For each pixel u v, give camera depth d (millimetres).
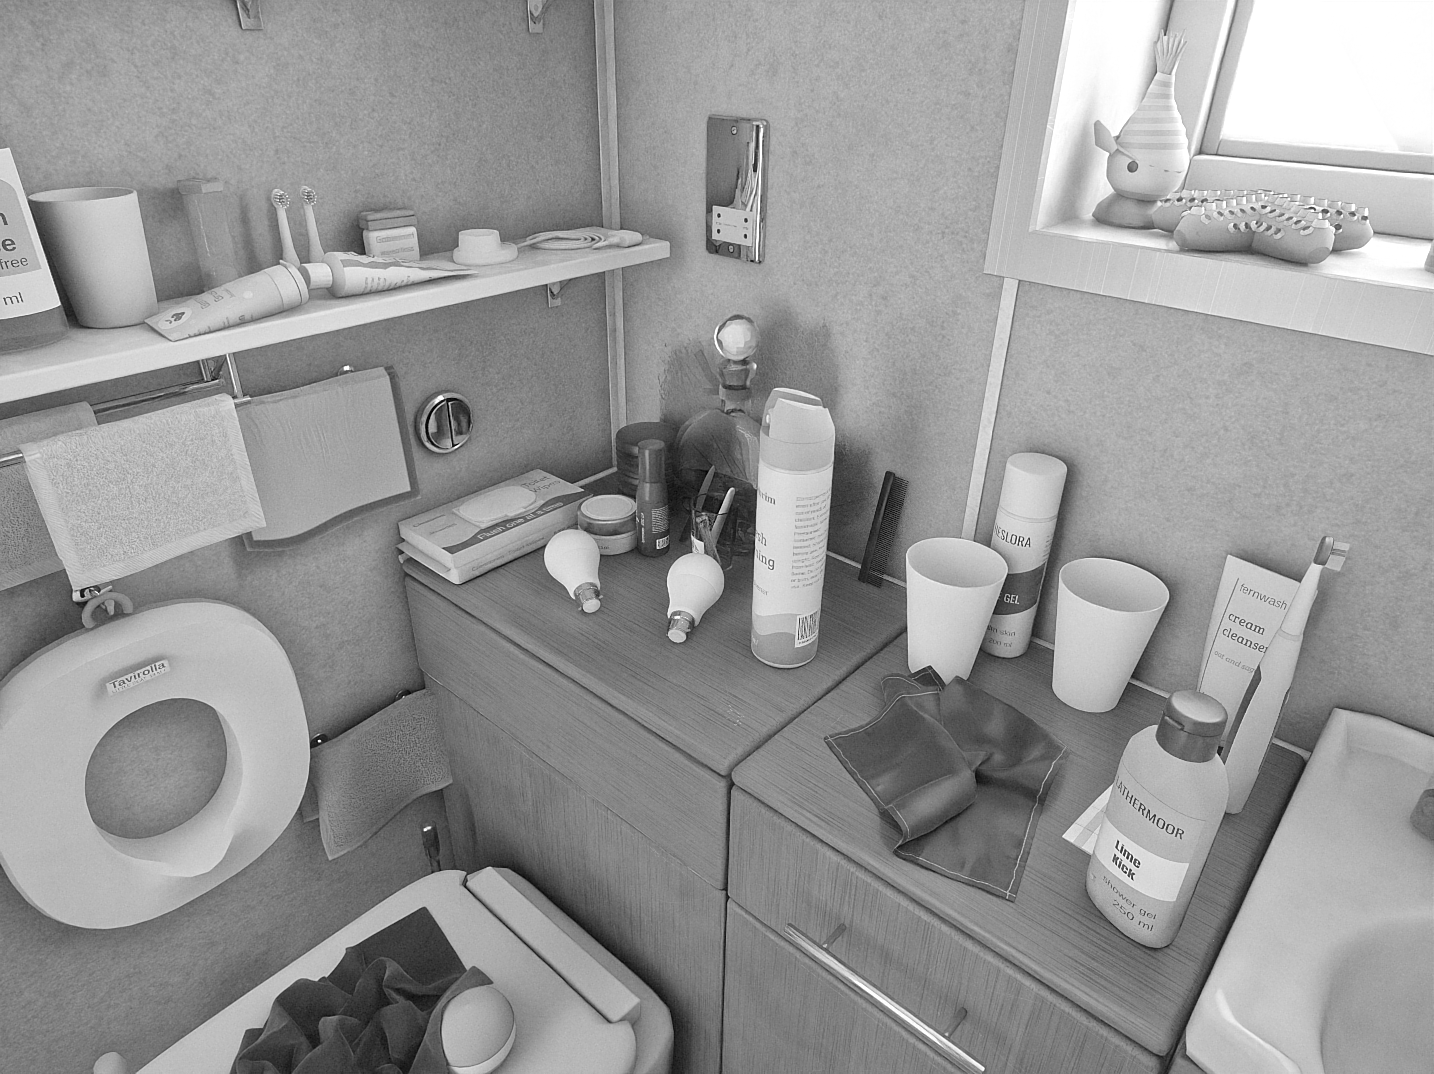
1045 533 837
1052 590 905
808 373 1013
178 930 1006
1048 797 742
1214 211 723
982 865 678
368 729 1069
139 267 710
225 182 795
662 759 828
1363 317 658
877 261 907
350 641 1050
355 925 1010
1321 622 750
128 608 816
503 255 929
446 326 1008
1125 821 602
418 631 1087
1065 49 734
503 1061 877
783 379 1040
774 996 842
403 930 1001
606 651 905
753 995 867
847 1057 798
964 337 873
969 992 663
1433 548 680
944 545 873
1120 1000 587
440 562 1004
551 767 990
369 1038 874
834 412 1008
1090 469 836
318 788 1056
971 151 806
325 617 1015
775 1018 855
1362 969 593
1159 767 568
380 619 1071
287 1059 858
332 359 922
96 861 864
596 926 1055
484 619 964
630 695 846
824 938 759
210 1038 894
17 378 621
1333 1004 574
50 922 896
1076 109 789
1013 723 806
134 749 902
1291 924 588
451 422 1038
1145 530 821
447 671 1072
